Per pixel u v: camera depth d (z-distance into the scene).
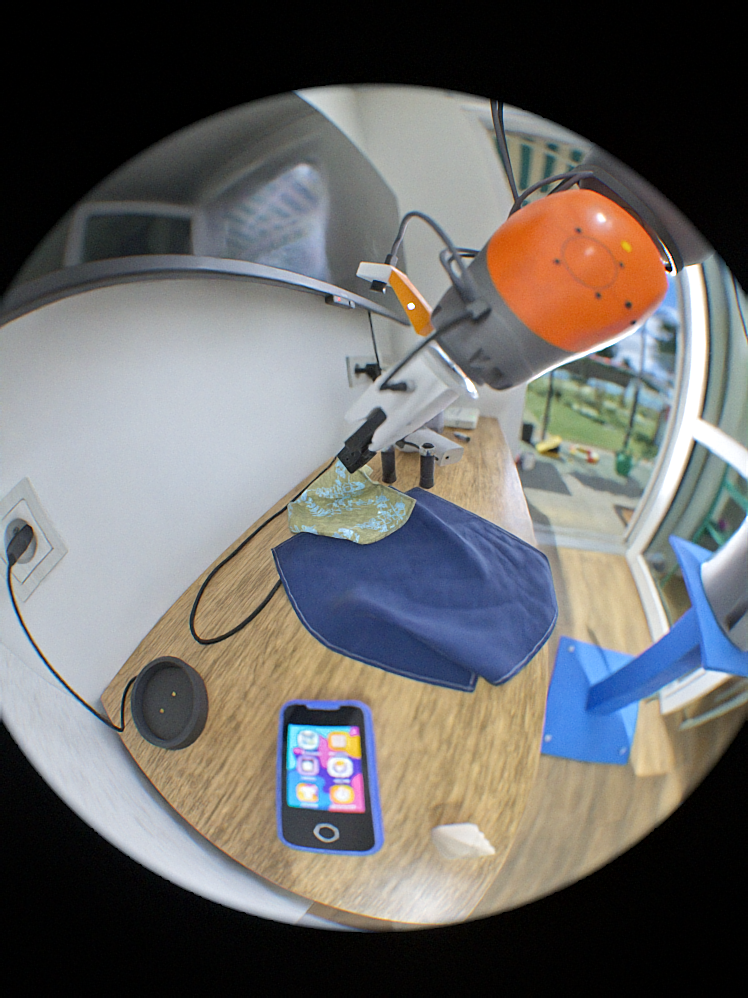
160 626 0.189
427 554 0.269
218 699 0.136
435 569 0.249
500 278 0.090
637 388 1.325
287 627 0.204
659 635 0.409
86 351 0.077
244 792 0.070
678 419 0.442
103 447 0.129
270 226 0.112
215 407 0.251
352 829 0.051
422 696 0.144
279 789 0.073
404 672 0.162
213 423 0.255
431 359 0.160
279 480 0.398
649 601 0.549
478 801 0.065
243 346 0.260
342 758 0.097
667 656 0.185
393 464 0.395
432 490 0.385
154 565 0.199
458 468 0.444
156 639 0.174
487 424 0.692
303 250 0.165
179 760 0.076
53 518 0.082
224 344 0.231
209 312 0.190
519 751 0.090
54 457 0.078
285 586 0.241
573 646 0.585
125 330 0.107
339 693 0.151
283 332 0.320
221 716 0.123
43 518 0.069
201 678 0.147
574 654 0.559
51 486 0.078
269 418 0.347
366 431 0.213
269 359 0.313
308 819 0.055
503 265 0.083
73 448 0.097
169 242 0.051
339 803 0.068
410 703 0.141
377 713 0.136
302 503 0.351
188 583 0.245
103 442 0.127
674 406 0.456
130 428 0.153
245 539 0.310
